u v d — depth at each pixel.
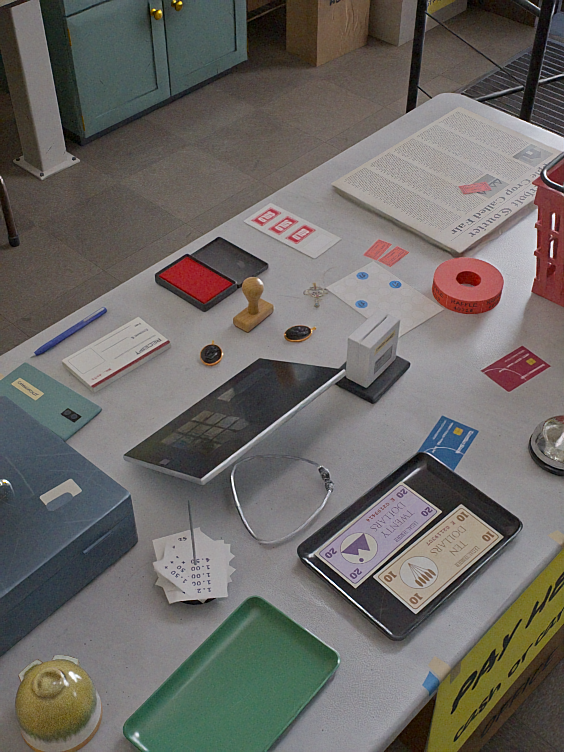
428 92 3.412
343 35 3.547
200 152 3.146
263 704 1.025
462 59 3.580
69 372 1.380
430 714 1.624
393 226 1.622
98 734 1.006
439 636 1.084
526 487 1.232
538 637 1.333
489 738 1.765
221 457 1.143
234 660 1.061
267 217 1.638
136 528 1.156
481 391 1.351
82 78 2.962
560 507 1.210
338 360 1.395
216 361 1.390
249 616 1.098
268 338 1.429
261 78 3.487
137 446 1.253
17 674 1.054
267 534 1.181
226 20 3.291
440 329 1.441
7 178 3.042
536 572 1.146
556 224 1.465
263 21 3.803
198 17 3.192
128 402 1.338
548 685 1.841
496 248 1.578
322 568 1.143
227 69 3.490
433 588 1.122
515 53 3.610
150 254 2.771
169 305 1.481
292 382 1.259
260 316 1.440
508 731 1.778
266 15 3.840
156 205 2.940
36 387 1.345
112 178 3.042
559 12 3.845
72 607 1.111
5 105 3.355
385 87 3.438
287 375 1.284
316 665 1.056
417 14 2.648
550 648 1.740
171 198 2.966
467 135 1.798
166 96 3.253
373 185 1.685
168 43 3.145
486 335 1.432
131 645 1.077
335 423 1.309
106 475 1.129
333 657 1.054
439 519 1.193
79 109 3.023
